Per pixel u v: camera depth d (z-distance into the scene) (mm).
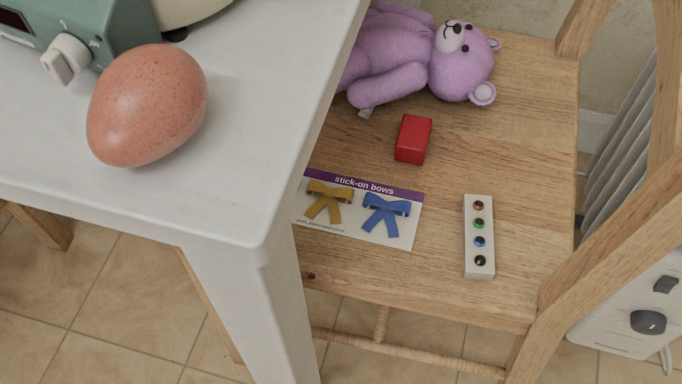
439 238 657
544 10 1011
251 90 388
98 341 1067
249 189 348
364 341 848
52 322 1087
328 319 1081
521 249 649
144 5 368
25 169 358
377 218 667
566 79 775
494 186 691
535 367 727
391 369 1033
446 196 685
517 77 778
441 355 837
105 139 319
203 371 1036
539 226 663
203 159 360
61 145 367
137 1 360
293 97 384
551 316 591
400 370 1031
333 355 1047
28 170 358
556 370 1027
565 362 1034
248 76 394
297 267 534
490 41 764
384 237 658
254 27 418
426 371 1030
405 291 626
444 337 1060
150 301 1105
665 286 710
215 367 1039
